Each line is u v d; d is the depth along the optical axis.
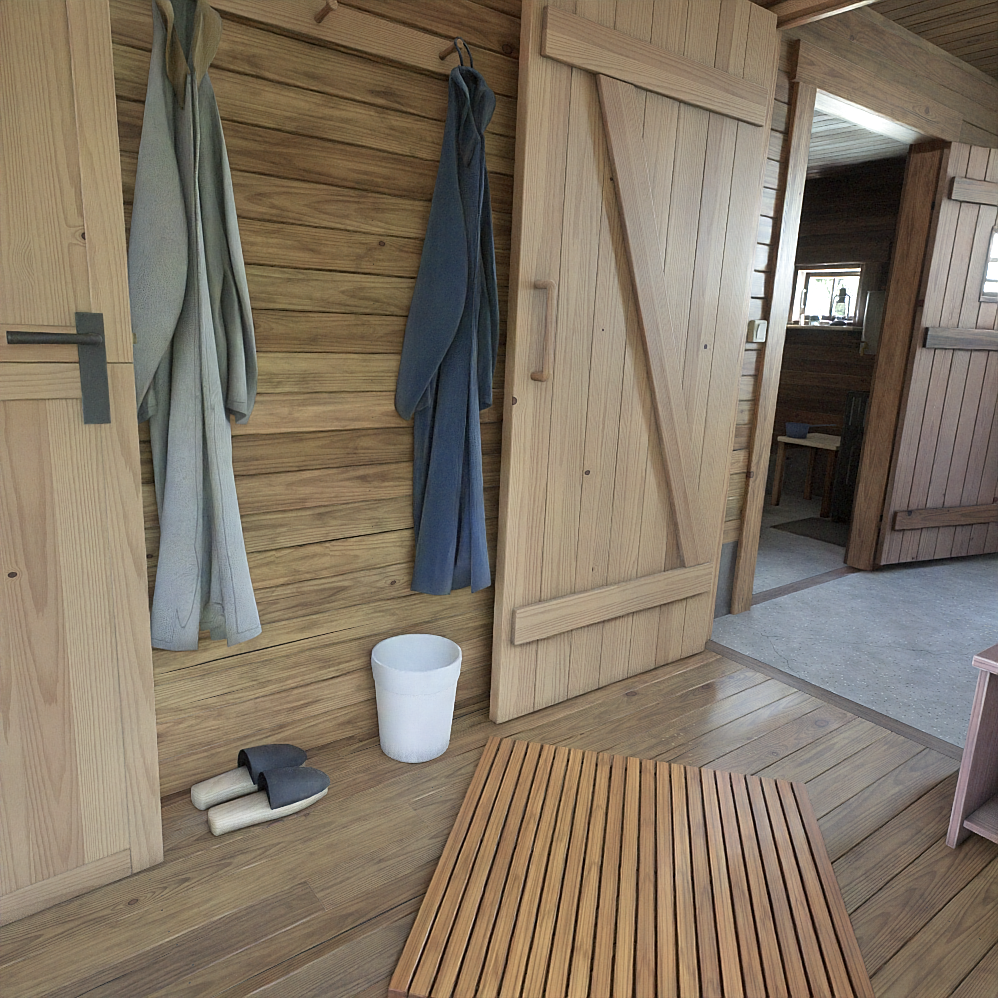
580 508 2.113
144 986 1.252
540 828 1.652
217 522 1.477
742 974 1.316
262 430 1.694
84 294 1.234
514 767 1.873
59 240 1.198
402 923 1.402
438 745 1.911
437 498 1.839
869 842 1.690
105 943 1.332
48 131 1.161
